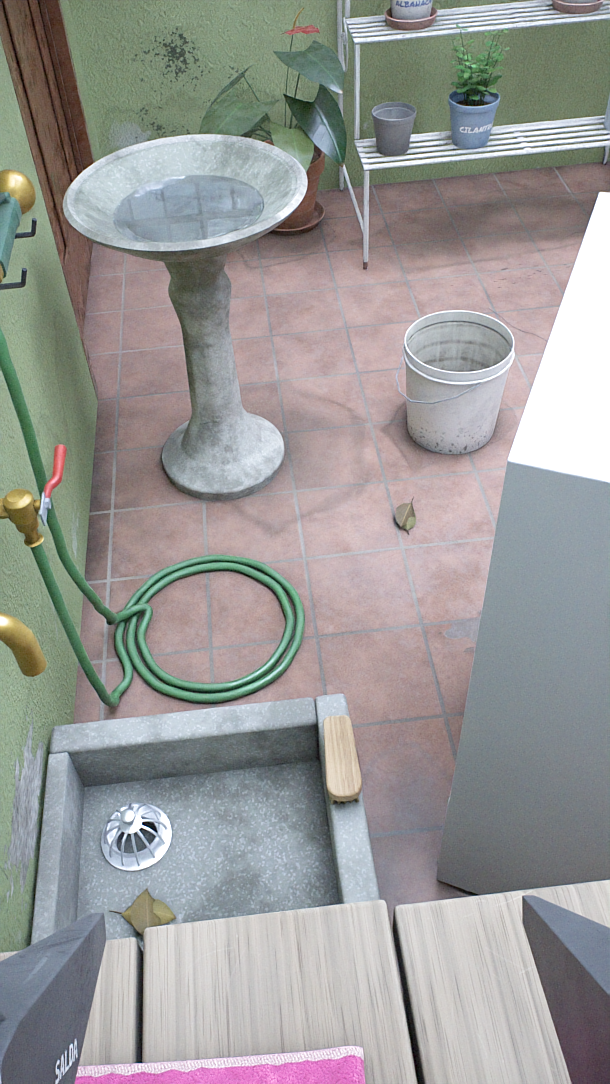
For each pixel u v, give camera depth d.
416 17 2.262
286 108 2.699
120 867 1.328
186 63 2.580
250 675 1.601
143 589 1.756
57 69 2.374
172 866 1.329
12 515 1.117
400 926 0.470
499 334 1.942
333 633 1.674
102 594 1.772
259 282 2.533
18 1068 0.127
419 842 1.389
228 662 1.643
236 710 1.372
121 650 1.655
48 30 2.305
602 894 0.475
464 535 1.824
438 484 1.931
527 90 2.729
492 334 1.957
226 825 1.368
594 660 0.845
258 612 1.719
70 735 1.359
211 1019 0.444
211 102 2.666
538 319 2.330
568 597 0.798
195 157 1.684
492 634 0.875
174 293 1.671
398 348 2.278
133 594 1.749
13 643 0.726
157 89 2.625
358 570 1.777
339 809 1.252
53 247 1.862
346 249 2.629
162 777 1.427
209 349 1.752
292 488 1.949
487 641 0.886
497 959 0.455
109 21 2.483
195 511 1.917
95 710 1.588
